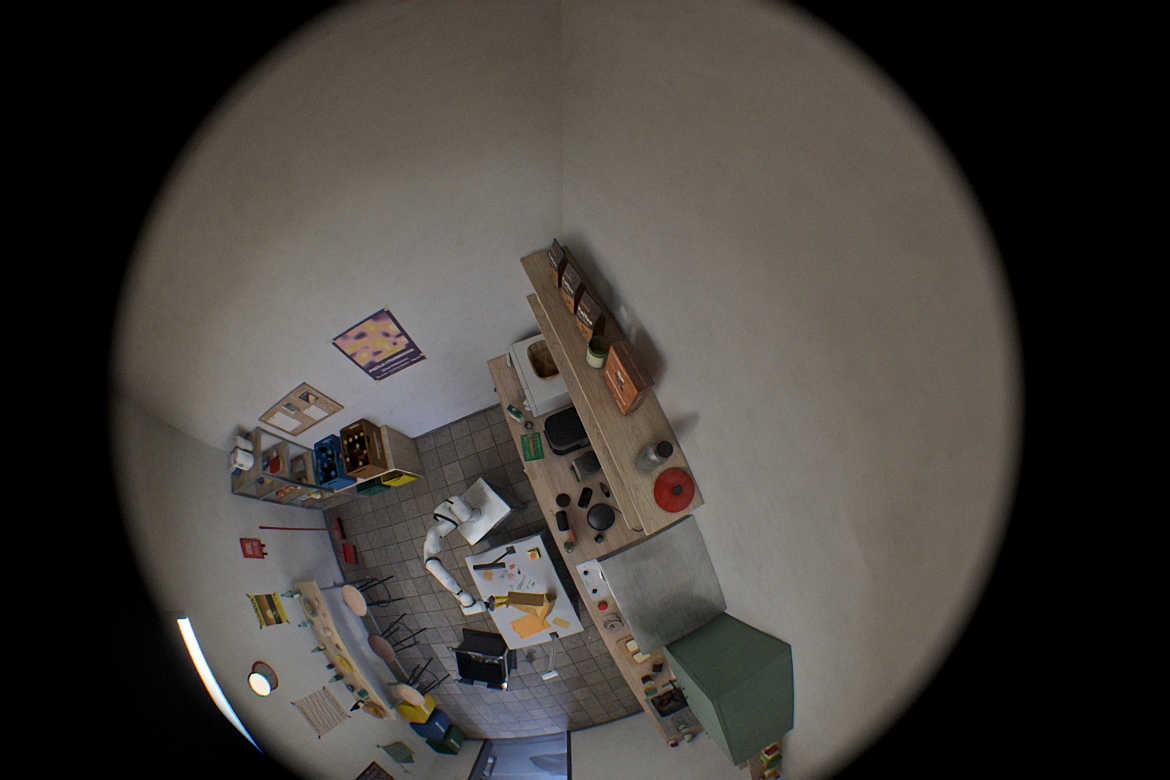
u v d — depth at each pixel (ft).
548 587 6.068
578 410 4.723
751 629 2.385
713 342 2.191
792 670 1.354
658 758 2.682
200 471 2.267
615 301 3.770
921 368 0.451
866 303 0.718
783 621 1.768
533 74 1.588
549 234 4.391
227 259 1.220
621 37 0.707
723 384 2.261
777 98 0.422
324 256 2.627
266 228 1.507
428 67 1.012
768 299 1.428
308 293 2.925
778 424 1.715
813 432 1.372
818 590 1.304
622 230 2.751
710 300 2.006
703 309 2.141
